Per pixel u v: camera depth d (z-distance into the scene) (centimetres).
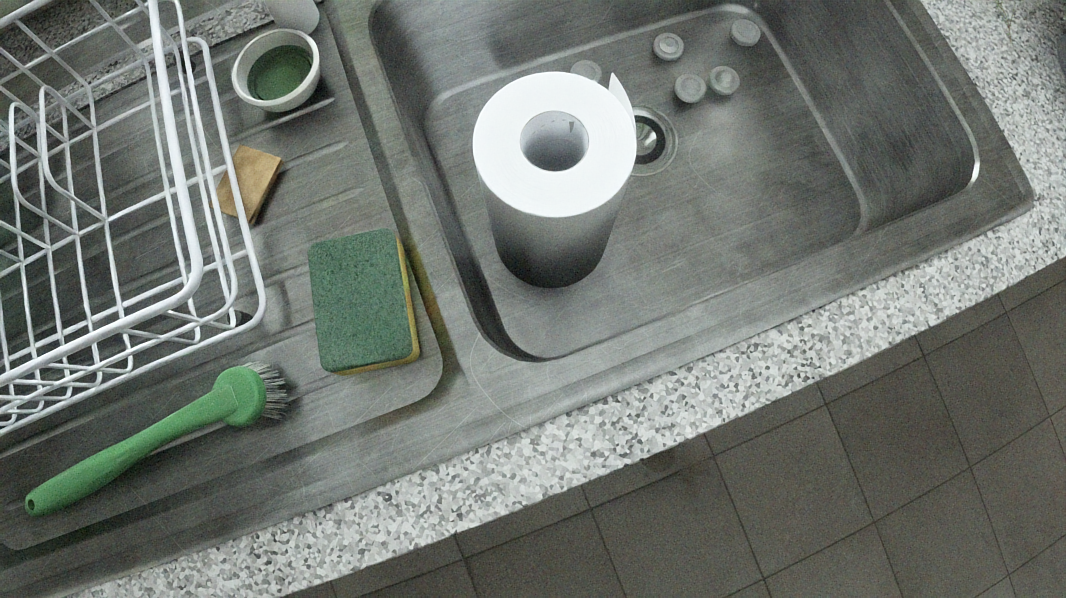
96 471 38.3
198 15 48.6
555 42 64.8
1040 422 130.7
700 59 66.9
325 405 42.0
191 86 39.0
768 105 65.7
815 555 124.7
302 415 41.9
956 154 48.6
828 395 132.2
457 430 41.1
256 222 45.0
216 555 39.3
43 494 38.6
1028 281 138.4
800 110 65.6
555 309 60.6
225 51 48.2
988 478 127.8
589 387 41.6
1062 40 48.9
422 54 58.5
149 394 42.0
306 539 39.7
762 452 129.6
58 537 39.5
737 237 62.3
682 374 42.2
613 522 126.5
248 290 43.5
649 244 62.0
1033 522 125.3
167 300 30.6
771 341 42.7
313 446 41.1
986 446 129.5
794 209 63.0
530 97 42.9
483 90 65.8
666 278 61.3
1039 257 44.3
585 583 123.7
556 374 42.0
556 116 43.4
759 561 124.6
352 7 48.5
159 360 40.0
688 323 42.8
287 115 46.6
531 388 41.8
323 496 39.9
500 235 51.0
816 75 63.2
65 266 44.0
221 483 40.4
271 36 44.8
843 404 131.8
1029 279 138.5
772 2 64.9
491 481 40.6
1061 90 48.0
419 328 43.3
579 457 41.0
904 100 52.4
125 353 35.0
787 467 128.9
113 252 44.5
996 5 50.0
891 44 51.1
